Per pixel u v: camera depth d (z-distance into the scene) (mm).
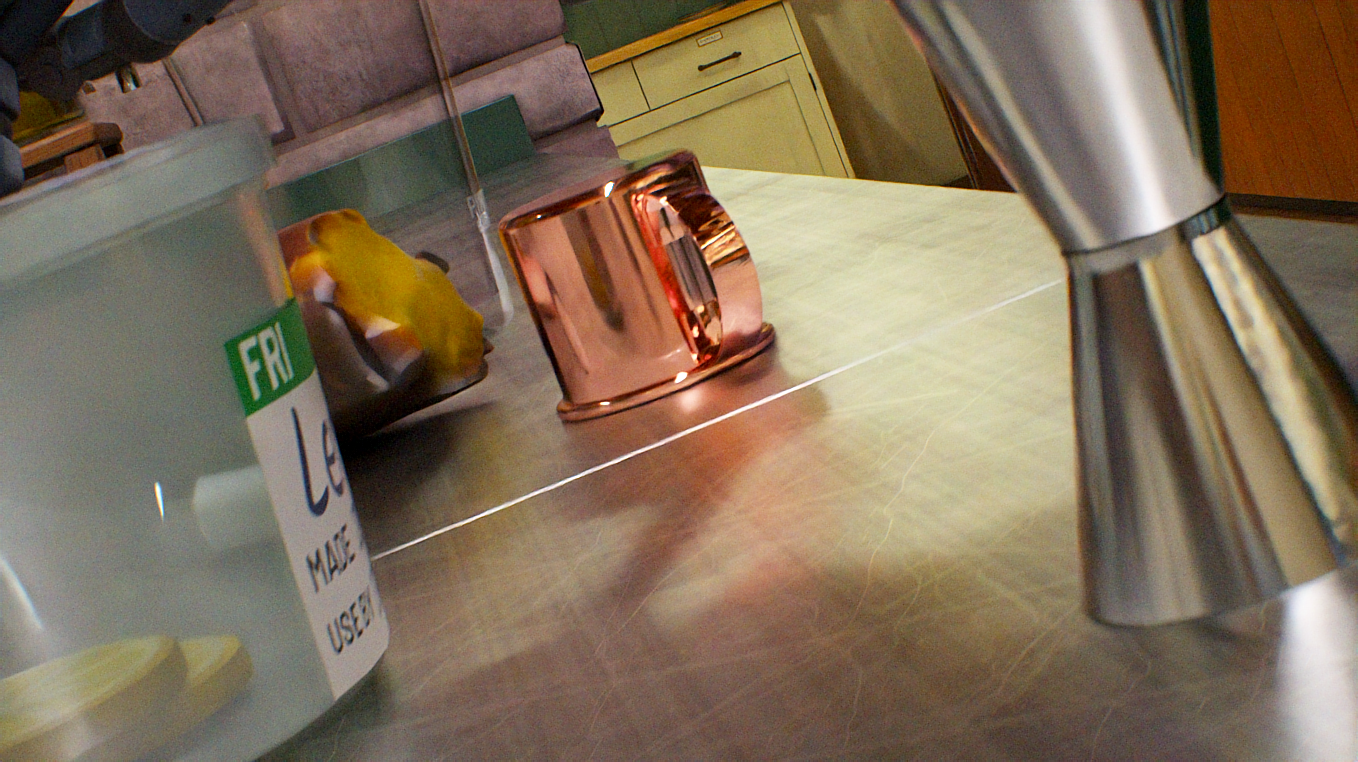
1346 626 216
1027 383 371
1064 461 315
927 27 234
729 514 360
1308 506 231
